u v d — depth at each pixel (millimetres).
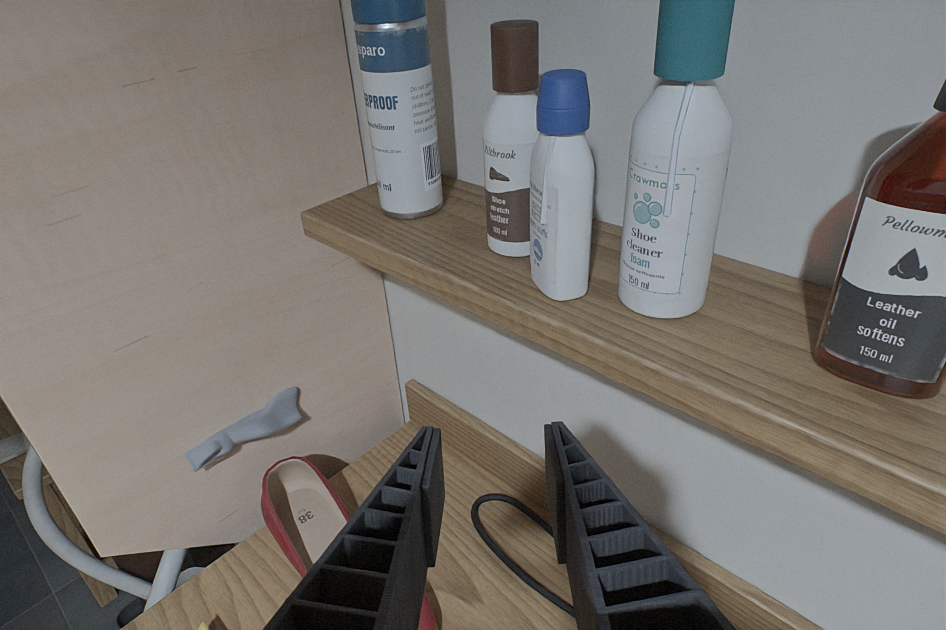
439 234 448
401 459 151
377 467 719
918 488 240
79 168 447
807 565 459
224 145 520
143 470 567
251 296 588
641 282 332
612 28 386
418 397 739
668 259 318
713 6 261
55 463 506
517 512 653
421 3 405
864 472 252
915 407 271
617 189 434
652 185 302
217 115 507
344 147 607
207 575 612
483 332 618
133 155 470
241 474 652
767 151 352
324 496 667
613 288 370
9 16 396
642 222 316
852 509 413
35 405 480
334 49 563
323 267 638
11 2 395
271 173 560
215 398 597
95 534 553
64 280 464
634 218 320
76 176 447
